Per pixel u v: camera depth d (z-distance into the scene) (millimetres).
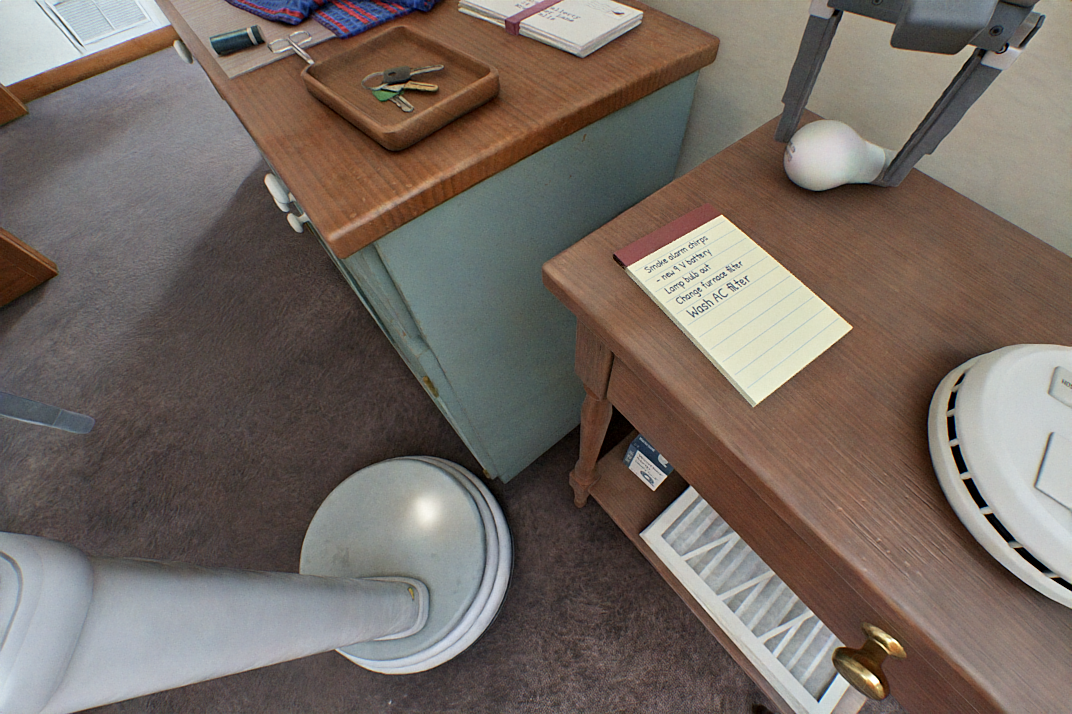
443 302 408
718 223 285
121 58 2074
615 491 750
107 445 1057
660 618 851
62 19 1856
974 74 196
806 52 237
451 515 790
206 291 1303
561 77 348
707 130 486
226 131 1734
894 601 179
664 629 841
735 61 411
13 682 159
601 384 365
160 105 1868
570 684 800
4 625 164
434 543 766
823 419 221
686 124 469
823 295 260
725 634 637
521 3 401
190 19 435
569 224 456
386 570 745
